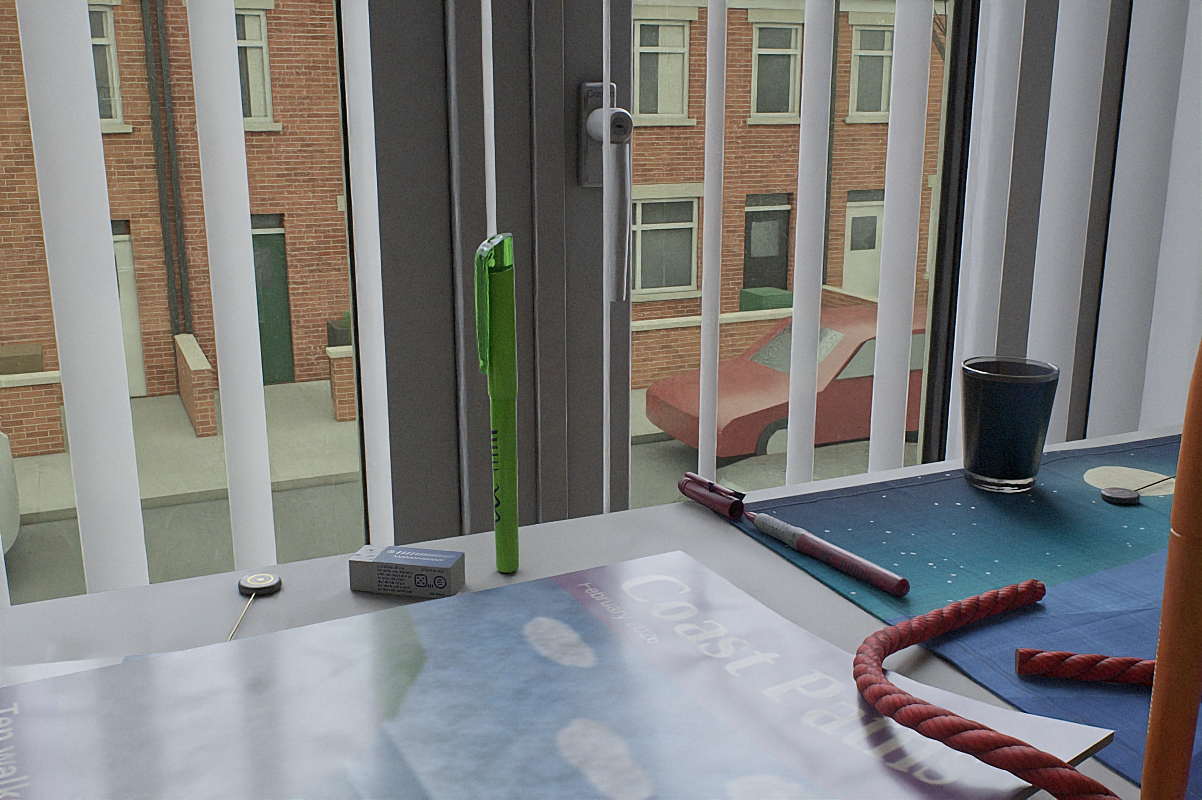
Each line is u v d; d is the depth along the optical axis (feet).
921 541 1.691
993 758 0.968
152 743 1.128
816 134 2.639
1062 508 1.823
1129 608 1.462
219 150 2.138
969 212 3.034
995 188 2.851
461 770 1.091
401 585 1.515
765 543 1.681
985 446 1.869
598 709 1.199
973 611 1.415
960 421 3.118
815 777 1.055
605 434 2.665
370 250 2.343
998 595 1.446
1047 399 1.838
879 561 1.619
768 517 1.707
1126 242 3.190
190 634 1.411
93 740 1.132
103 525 2.194
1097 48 2.827
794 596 1.517
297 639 1.339
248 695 1.217
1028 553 1.647
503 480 1.548
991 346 2.888
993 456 1.866
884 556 1.636
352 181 2.147
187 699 1.208
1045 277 3.144
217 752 1.115
